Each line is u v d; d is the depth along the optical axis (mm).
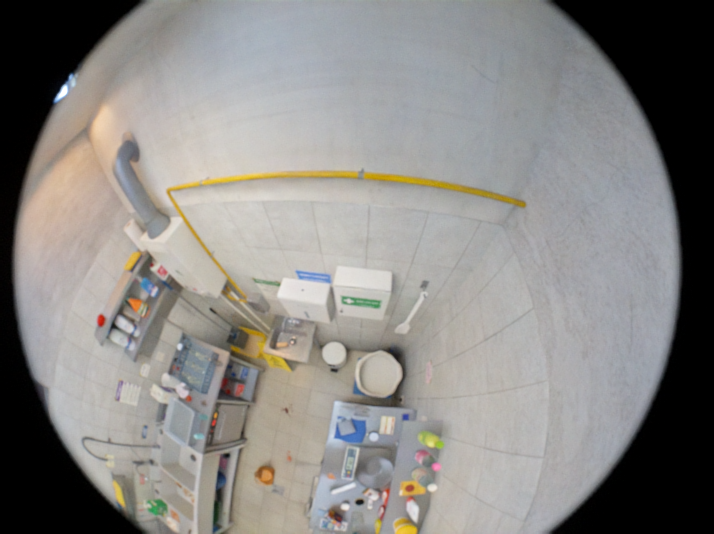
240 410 1624
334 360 1915
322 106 405
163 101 334
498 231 600
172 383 1136
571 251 264
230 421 1413
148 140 451
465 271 814
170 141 475
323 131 463
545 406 231
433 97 338
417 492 504
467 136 392
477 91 288
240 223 806
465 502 268
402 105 374
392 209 635
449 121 376
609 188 126
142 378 919
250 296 1354
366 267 917
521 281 454
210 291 1080
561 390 207
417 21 186
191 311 1630
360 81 341
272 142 501
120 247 816
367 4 168
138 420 710
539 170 355
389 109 389
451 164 469
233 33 211
